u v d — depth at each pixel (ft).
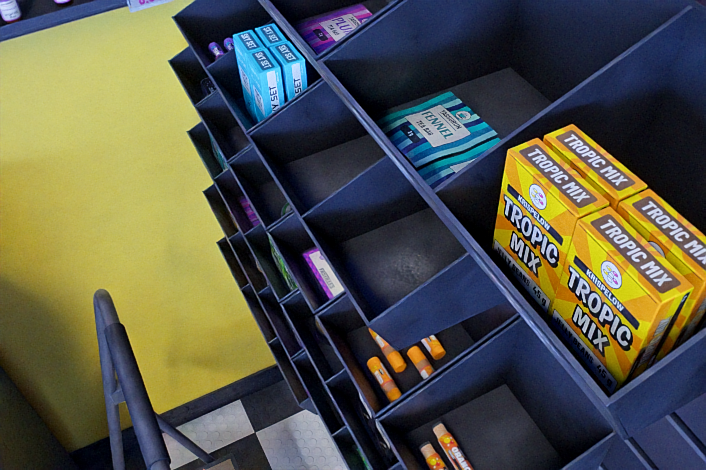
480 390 2.534
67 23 3.646
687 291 0.968
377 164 2.259
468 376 2.402
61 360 5.323
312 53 1.562
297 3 1.990
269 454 6.400
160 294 5.348
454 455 2.372
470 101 1.741
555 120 1.272
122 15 3.758
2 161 3.997
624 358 1.079
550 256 1.184
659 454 1.862
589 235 1.049
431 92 1.762
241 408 6.730
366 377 2.619
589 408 2.099
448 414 2.529
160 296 5.363
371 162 2.719
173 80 4.172
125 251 4.895
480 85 1.784
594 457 2.081
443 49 1.683
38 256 4.569
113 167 4.384
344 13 2.022
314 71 3.123
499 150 1.254
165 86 4.174
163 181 4.643
